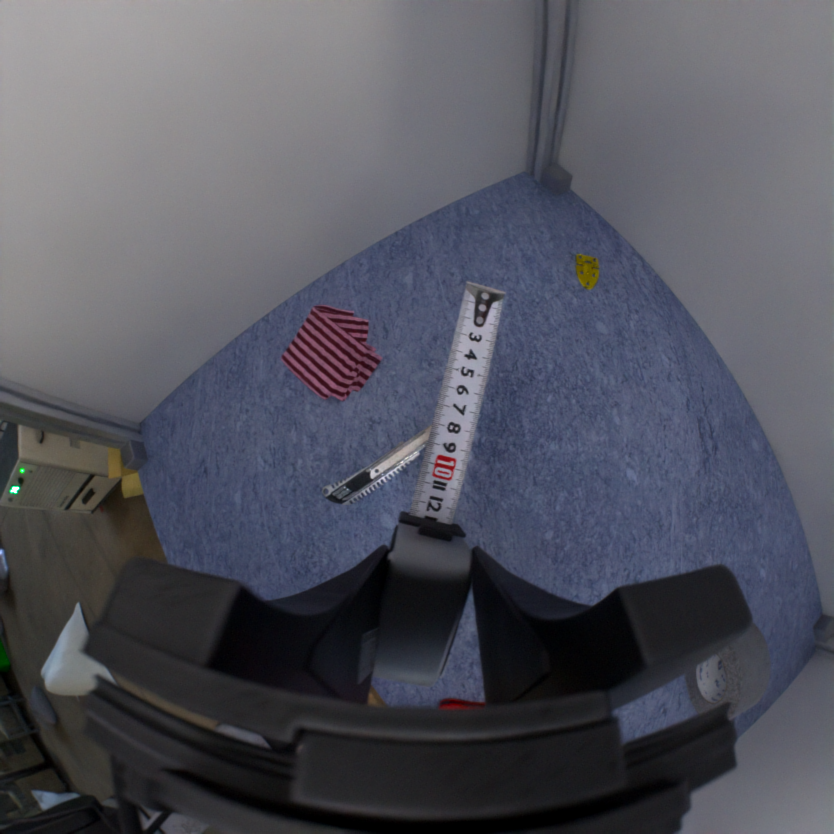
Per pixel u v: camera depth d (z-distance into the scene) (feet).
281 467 1.536
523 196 1.685
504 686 0.240
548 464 1.381
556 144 1.435
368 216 1.535
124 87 0.423
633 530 1.265
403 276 1.659
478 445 1.438
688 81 0.576
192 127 0.704
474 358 0.619
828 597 0.835
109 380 1.326
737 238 0.888
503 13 0.715
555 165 1.578
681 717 0.973
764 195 0.644
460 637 1.274
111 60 0.313
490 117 1.264
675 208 1.104
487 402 1.470
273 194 1.146
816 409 0.832
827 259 0.520
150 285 1.118
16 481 2.336
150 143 0.652
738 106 0.483
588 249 1.563
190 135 0.725
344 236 1.572
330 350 1.563
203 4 0.332
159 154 0.708
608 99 0.962
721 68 0.415
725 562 1.142
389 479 1.447
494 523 1.362
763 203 0.670
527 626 0.208
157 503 1.600
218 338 1.650
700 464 1.268
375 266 1.696
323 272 1.714
